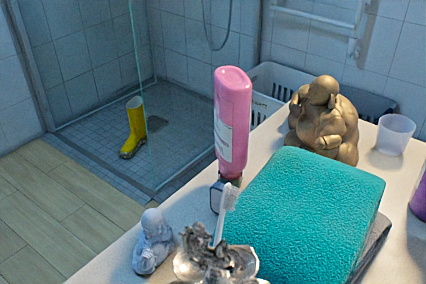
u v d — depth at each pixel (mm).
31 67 2048
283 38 2027
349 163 680
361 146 765
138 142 2183
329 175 537
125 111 2491
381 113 1867
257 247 468
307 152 588
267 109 1897
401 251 574
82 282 540
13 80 2050
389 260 562
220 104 568
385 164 723
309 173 541
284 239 466
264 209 499
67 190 1952
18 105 2125
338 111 677
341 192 516
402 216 625
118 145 2221
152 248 546
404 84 1753
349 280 516
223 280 309
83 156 2144
